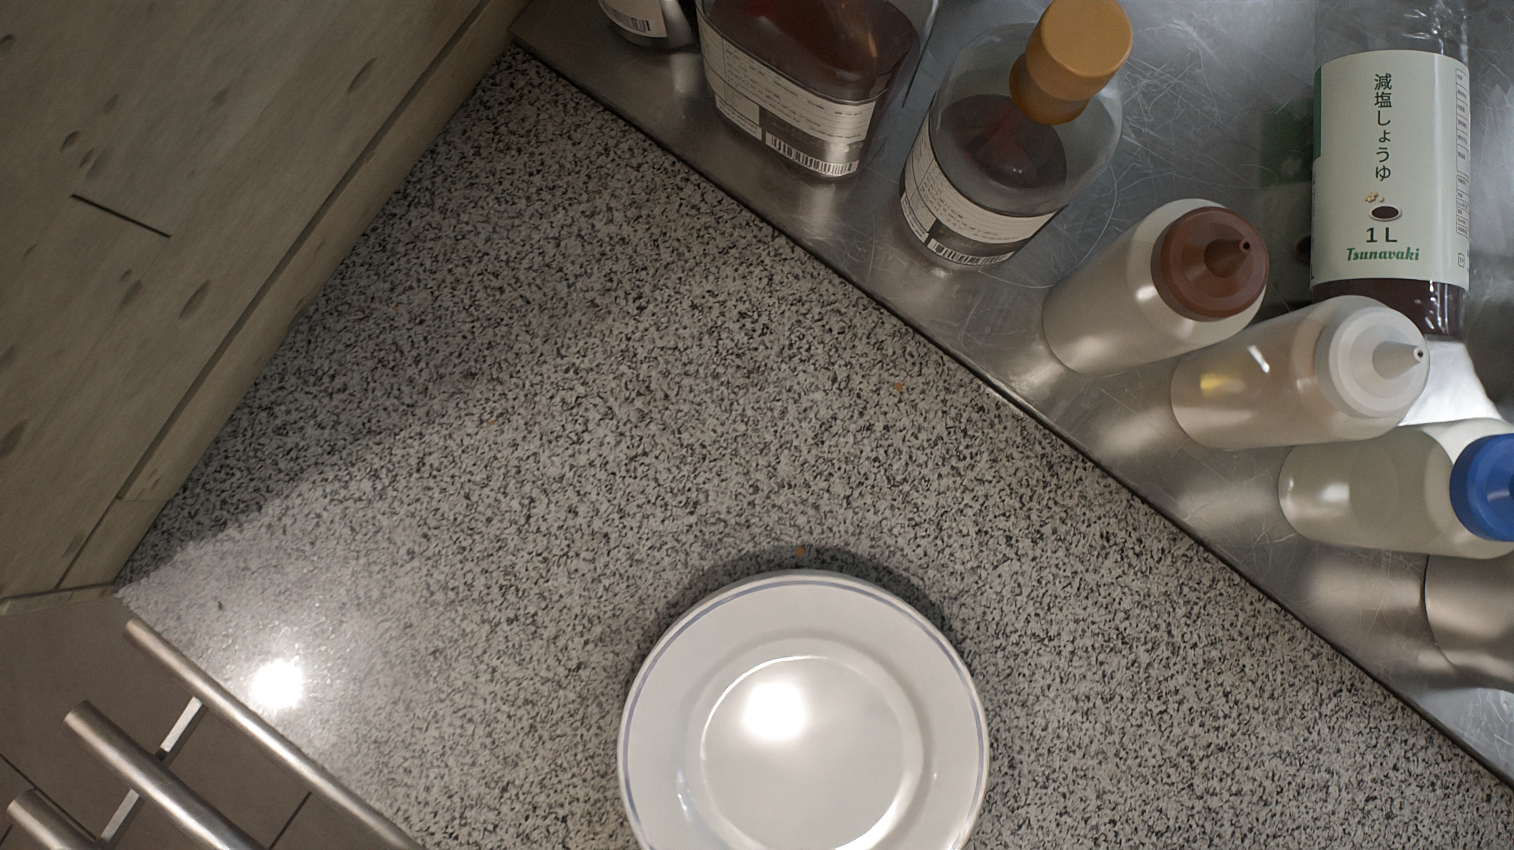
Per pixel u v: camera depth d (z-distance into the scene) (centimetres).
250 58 46.4
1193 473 64.7
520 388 67.1
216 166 49.4
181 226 50.3
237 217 54.2
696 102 65.6
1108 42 39.8
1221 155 65.3
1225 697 66.3
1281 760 66.1
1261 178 65.3
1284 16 65.6
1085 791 66.1
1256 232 47.0
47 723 144.4
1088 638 66.4
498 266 67.4
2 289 41.0
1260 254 46.9
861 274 65.2
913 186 57.9
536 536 66.9
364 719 66.6
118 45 38.3
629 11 60.2
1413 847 65.9
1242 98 65.4
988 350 65.0
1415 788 66.0
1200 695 66.3
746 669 62.1
